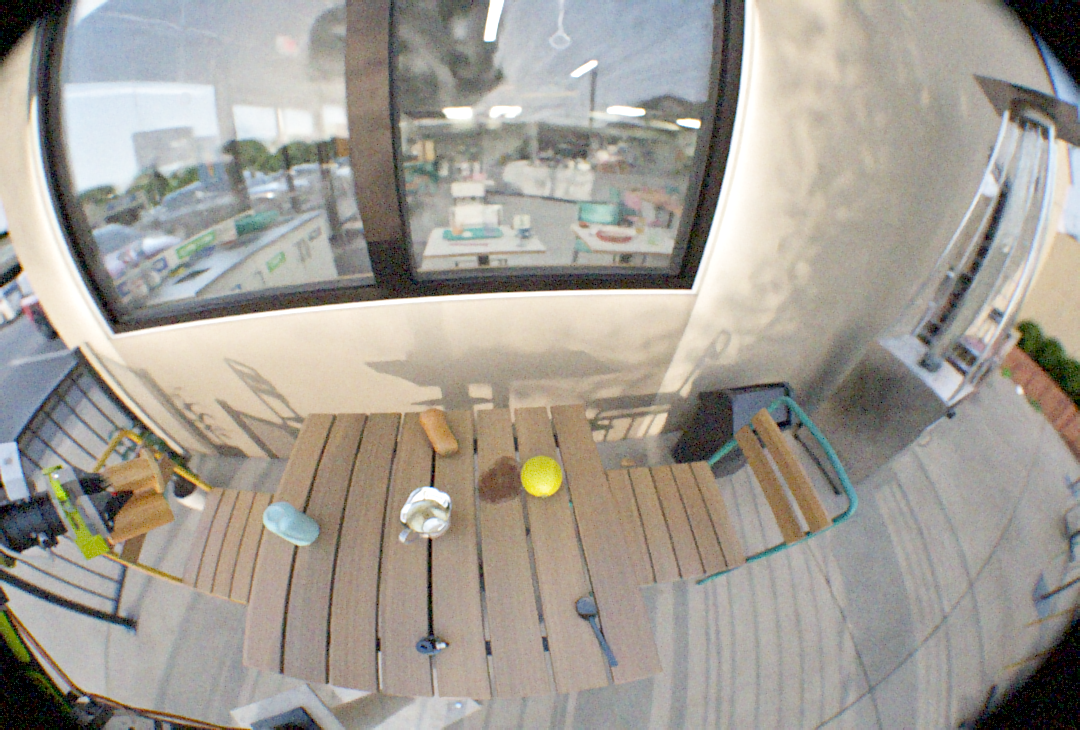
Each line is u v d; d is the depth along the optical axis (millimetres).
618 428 1478
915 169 649
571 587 443
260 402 1053
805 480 568
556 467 593
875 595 675
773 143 641
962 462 1125
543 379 1167
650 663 314
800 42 393
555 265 1094
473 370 1089
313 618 343
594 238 1988
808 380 1521
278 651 269
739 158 678
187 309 788
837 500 1153
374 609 382
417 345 983
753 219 815
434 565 467
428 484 608
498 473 639
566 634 370
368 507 550
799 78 483
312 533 467
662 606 873
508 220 5126
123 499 171
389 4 346
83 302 562
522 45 3391
